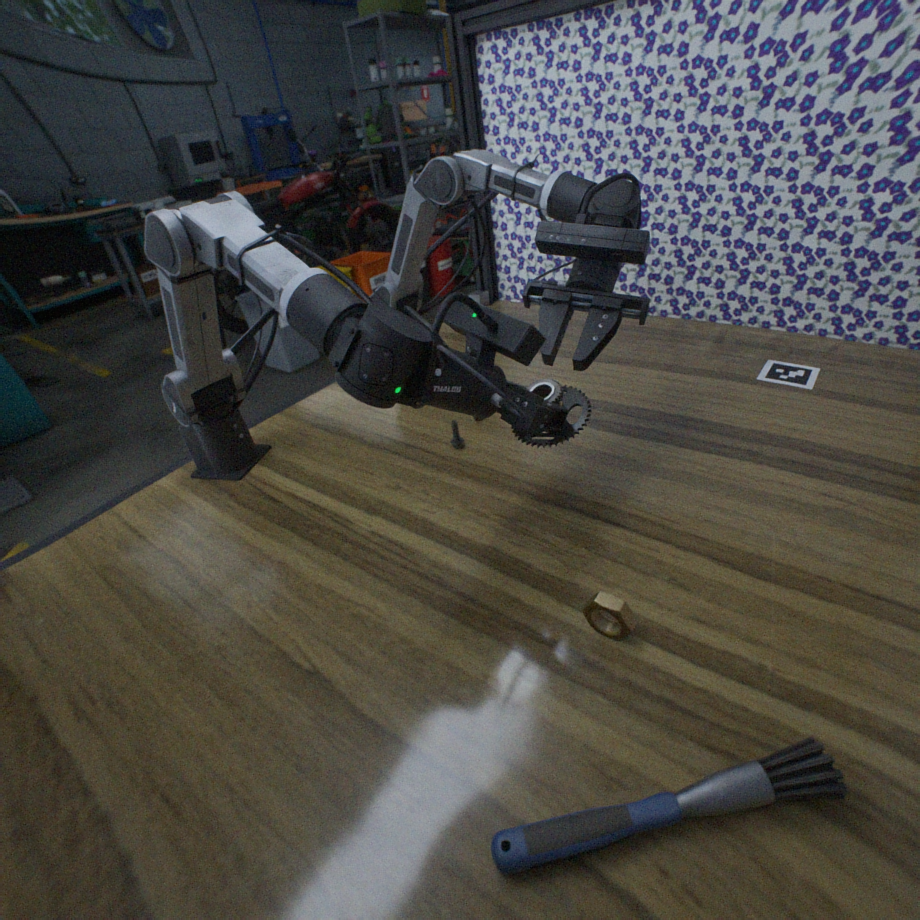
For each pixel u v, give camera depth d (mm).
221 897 335
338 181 3823
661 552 542
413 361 419
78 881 362
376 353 404
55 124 5150
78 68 5226
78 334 4458
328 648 491
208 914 331
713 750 373
